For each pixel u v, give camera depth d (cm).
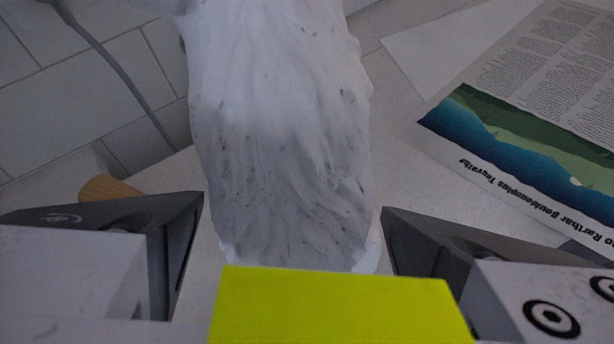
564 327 6.5
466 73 45.5
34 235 7.1
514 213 35.0
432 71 46.6
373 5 56.5
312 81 9.1
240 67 8.7
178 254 10.6
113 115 48.8
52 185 46.6
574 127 38.9
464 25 50.2
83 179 46.4
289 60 8.8
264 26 8.6
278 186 10.1
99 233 7.4
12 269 6.4
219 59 9.0
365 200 12.6
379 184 39.1
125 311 6.7
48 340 5.2
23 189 47.1
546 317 6.7
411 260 11.2
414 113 43.4
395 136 42.2
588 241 32.1
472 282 7.9
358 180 12.1
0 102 42.1
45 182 47.1
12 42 39.3
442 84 45.2
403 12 54.1
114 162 53.0
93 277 6.4
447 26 50.7
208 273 36.7
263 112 9.0
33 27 38.5
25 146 46.2
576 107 40.2
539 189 35.9
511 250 9.6
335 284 5.2
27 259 6.6
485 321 7.4
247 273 5.2
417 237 11.0
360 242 12.6
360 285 5.2
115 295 6.2
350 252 12.8
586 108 39.9
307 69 9.0
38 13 37.9
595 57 43.6
